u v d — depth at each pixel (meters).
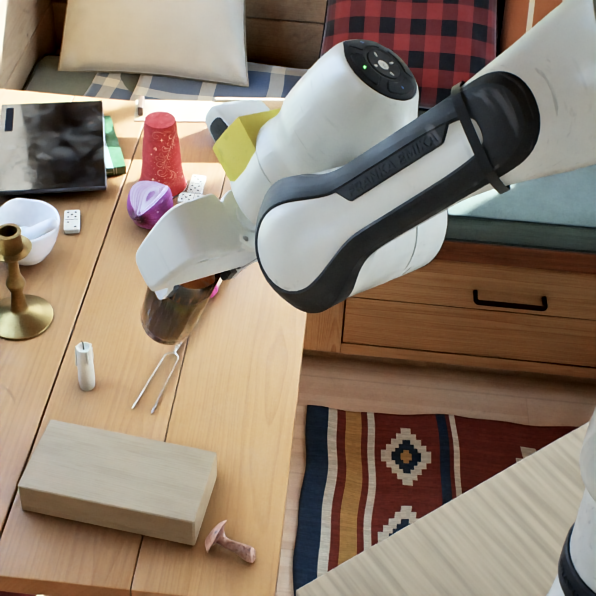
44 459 1.240
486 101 0.707
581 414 2.459
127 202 1.605
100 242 1.603
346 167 0.778
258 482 1.278
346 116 0.858
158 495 1.208
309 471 2.292
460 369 2.545
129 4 2.456
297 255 0.805
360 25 2.427
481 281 2.311
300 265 0.806
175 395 1.385
